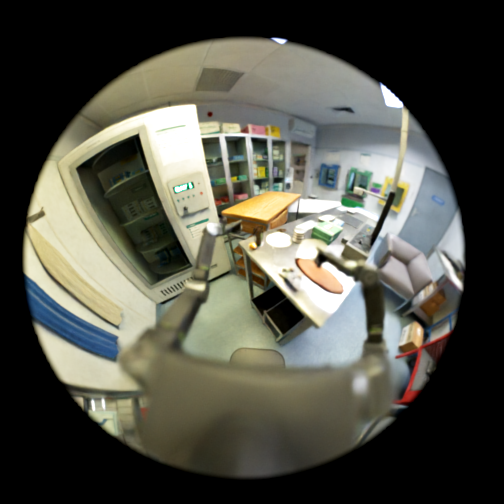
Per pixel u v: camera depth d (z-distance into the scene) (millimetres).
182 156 662
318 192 3086
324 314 353
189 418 53
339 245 633
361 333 803
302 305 398
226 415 59
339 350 765
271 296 1177
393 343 547
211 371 98
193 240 1137
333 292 401
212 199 1000
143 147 461
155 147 519
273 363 672
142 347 138
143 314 951
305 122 1696
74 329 184
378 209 1716
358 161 1594
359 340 760
